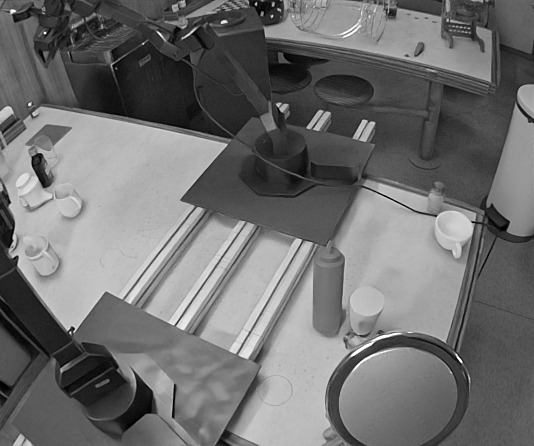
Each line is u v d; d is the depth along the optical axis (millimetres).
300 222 936
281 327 815
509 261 1720
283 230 925
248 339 767
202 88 1469
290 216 951
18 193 1089
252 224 954
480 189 2054
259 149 995
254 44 1372
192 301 836
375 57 1586
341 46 1663
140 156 1247
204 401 675
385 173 2199
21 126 1474
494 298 1604
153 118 1888
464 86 1462
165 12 2118
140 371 712
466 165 2192
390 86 2829
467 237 844
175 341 761
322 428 665
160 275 914
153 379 700
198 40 762
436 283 842
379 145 2367
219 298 876
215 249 968
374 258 906
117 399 602
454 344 741
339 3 2075
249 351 742
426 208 990
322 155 1003
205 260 948
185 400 678
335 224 922
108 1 709
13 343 1439
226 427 643
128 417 599
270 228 935
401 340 522
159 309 868
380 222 975
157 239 1006
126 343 764
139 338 771
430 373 510
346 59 1657
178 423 648
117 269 953
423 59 1549
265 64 1436
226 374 708
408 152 2285
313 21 1901
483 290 1640
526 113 1415
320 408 692
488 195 1995
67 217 1096
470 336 1505
